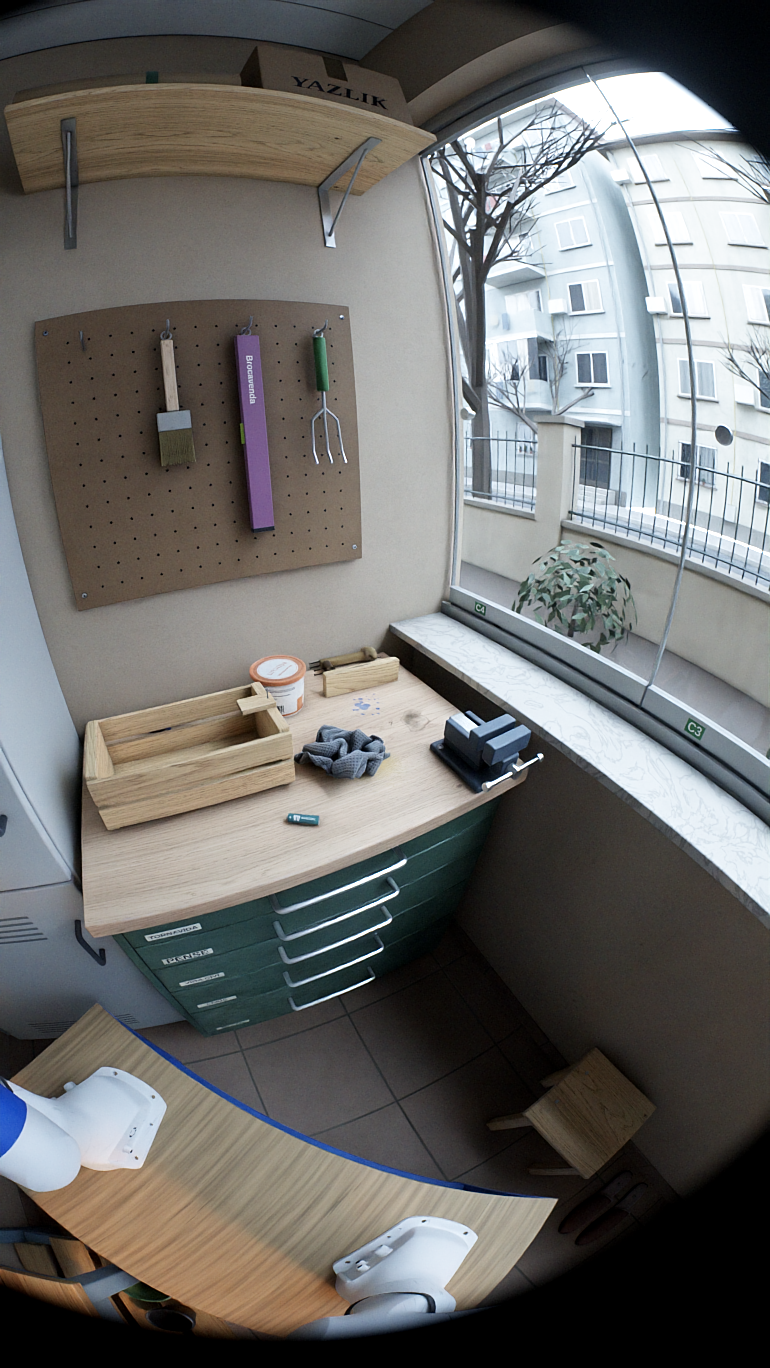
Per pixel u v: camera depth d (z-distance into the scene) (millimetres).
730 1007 219
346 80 246
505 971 889
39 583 758
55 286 528
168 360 634
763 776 336
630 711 608
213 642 941
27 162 293
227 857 568
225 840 597
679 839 376
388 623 1086
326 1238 155
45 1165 130
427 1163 457
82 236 493
